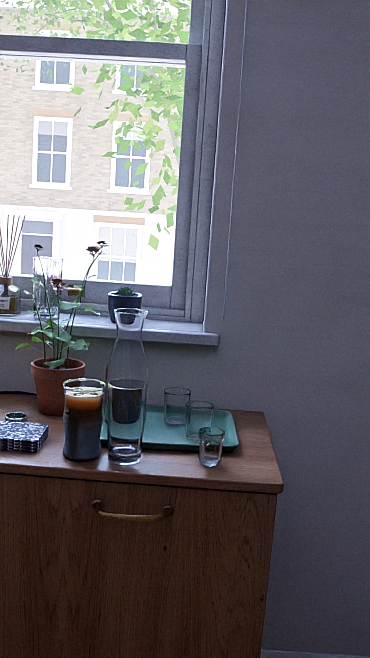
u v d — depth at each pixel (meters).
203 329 1.573
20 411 1.457
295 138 1.483
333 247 1.525
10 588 1.218
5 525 1.195
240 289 1.550
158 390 1.600
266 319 1.560
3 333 1.588
